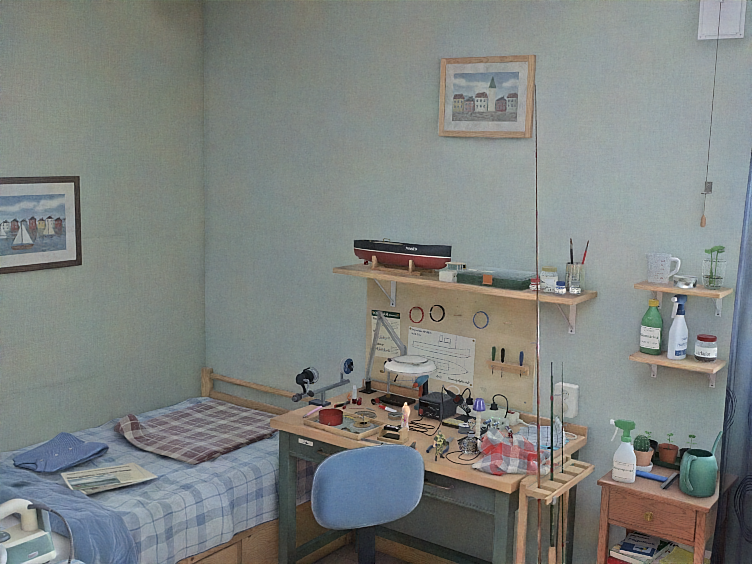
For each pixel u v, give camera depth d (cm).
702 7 287.2
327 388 355.9
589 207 317.9
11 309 355.5
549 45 320.0
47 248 363.9
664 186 301.4
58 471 333.2
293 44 389.7
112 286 394.4
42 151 359.0
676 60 294.5
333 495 270.0
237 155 417.0
